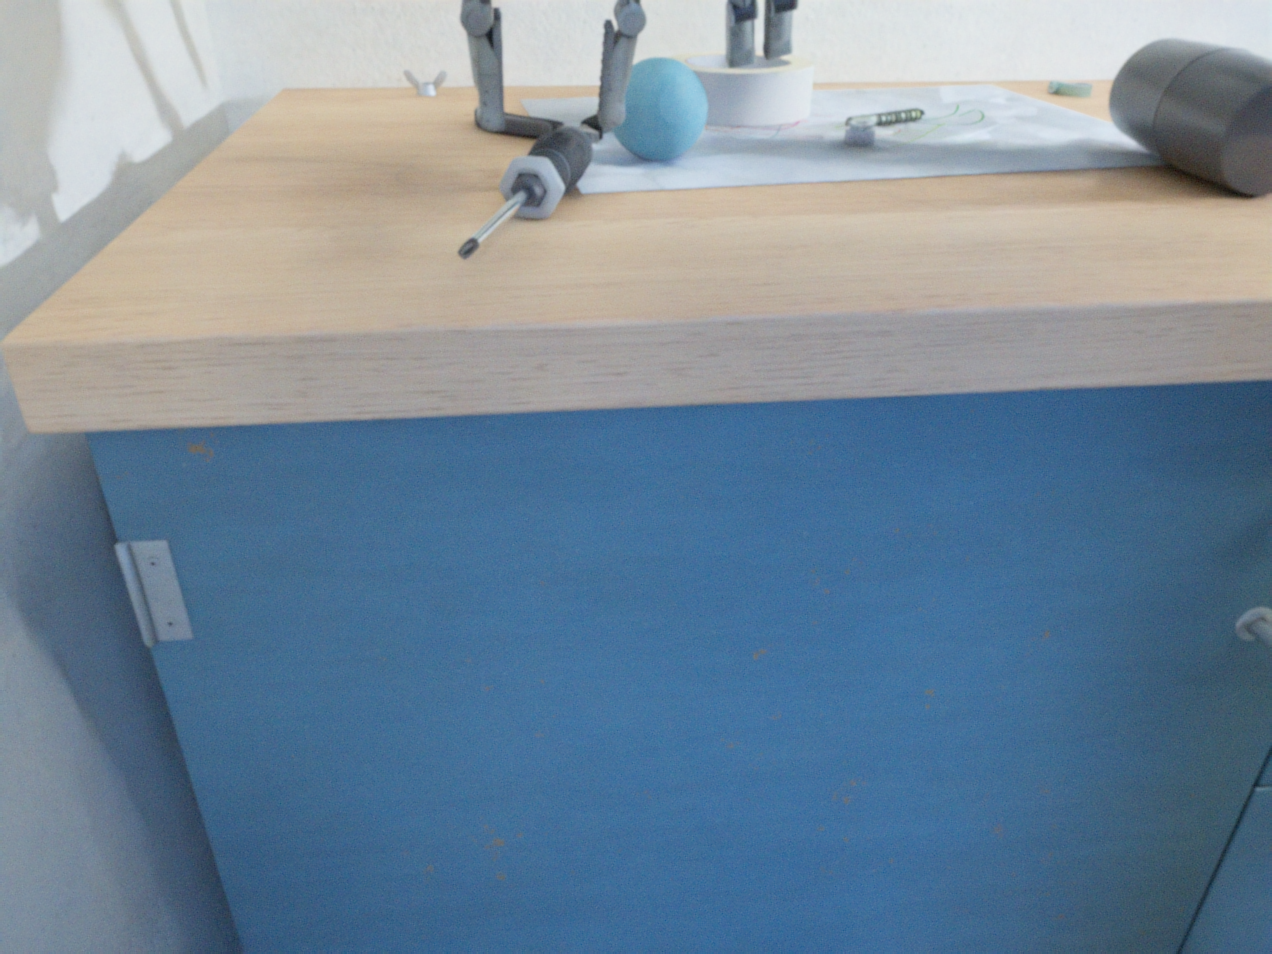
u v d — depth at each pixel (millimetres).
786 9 639
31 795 476
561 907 598
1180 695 566
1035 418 461
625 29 483
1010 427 462
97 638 556
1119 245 482
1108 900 657
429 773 531
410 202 539
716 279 435
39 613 492
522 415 431
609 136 685
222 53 831
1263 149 542
